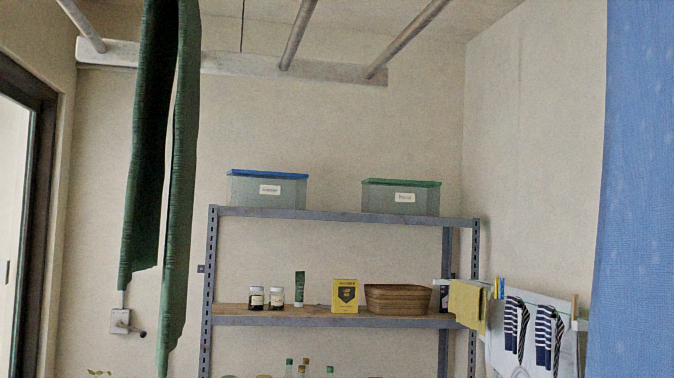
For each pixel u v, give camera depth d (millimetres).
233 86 2790
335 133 2875
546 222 2173
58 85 2388
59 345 2585
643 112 81
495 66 2675
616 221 87
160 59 577
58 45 2356
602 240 90
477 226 2593
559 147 2117
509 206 2464
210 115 2763
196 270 2714
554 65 2182
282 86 2836
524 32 2425
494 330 2152
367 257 2875
